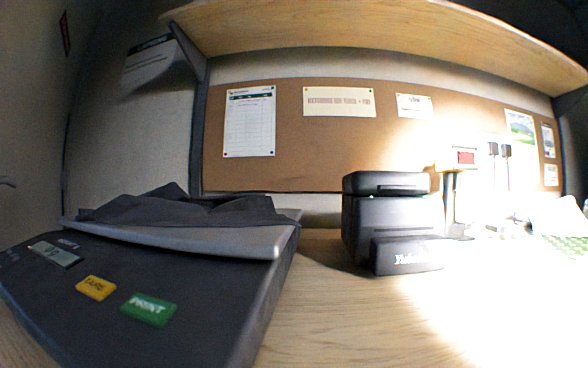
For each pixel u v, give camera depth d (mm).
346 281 242
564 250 157
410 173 314
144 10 714
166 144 676
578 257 118
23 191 330
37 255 117
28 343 54
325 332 143
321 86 594
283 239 183
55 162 630
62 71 501
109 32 748
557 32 395
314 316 169
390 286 215
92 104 743
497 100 521
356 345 123
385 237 264
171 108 674
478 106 523
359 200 288
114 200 226
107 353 58
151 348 69
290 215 333
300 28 499
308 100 597
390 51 579
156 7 703
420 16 367
